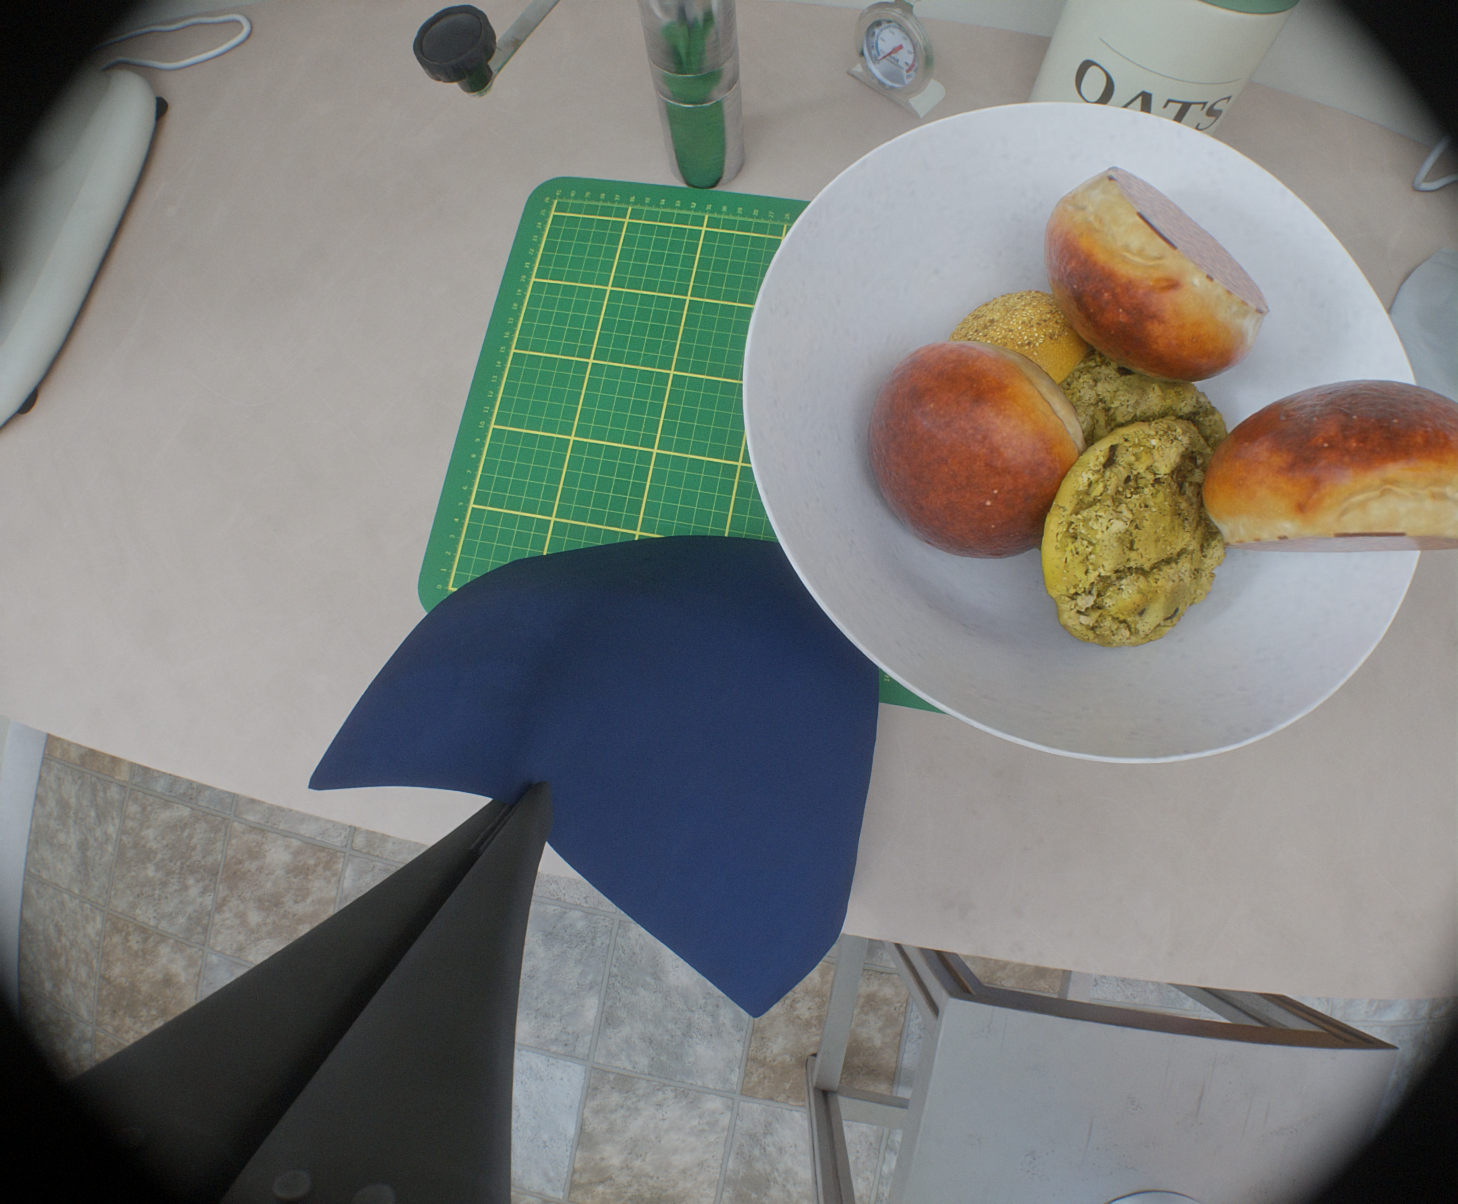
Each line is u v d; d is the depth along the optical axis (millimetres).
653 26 342
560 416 427
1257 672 280
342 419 438
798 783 312
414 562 418
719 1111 1152
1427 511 196
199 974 1232
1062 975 1070
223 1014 94
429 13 504
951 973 587
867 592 311
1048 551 288
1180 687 291
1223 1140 470
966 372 289
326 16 512
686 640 259
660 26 340
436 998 102
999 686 296
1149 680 301
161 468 440
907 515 332
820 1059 1037
